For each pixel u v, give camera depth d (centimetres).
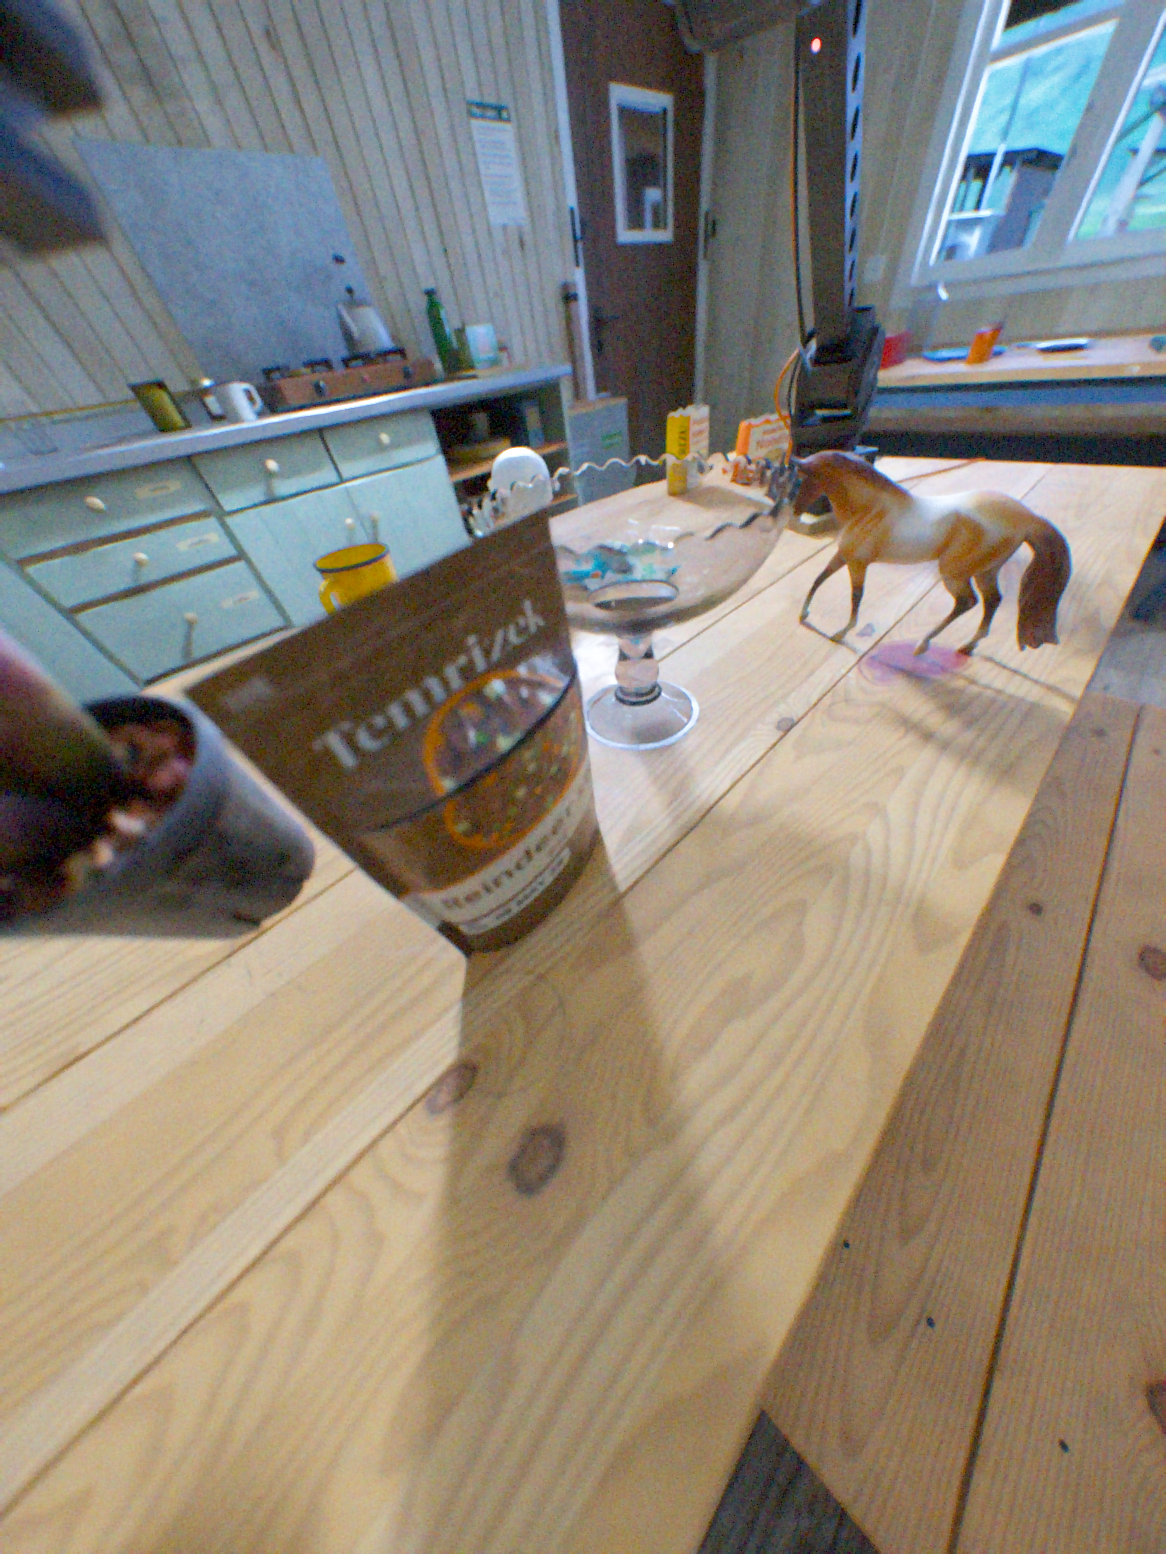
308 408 151.4
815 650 42.8
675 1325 15.0
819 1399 31.0
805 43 30.7
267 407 153.8
